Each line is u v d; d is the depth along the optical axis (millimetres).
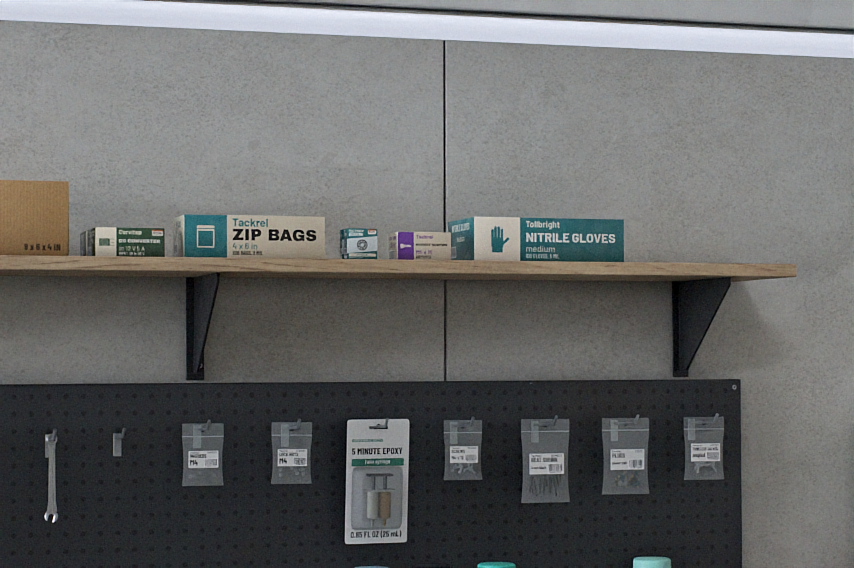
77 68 2987
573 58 3218
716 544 3236
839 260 3344
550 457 3100
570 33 2750
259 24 2633
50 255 2763
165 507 2979
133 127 3009
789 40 2844
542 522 3151
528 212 3187
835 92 3353
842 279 3345
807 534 3310
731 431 3251
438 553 3100
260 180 3062
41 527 2926
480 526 3121
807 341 3322
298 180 3080
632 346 3231
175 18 2595
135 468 2969
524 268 2945
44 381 2957
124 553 2960
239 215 2843
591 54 3228
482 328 3158
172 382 3012
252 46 3066
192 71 3037
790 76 3330
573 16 2759
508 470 3138
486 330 3160
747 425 3285
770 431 3297
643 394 3208
